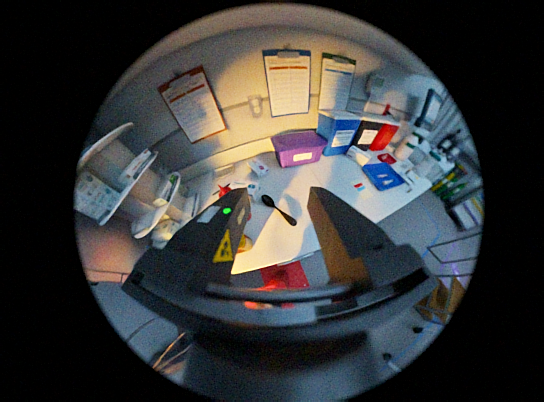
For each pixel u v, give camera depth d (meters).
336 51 0.204
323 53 0.213
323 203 0.068
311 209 0.089
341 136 0.456
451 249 0.639
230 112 0.398
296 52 0.209
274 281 0.552
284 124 0.532
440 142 0.880
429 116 0.311
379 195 0.410
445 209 1.003
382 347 0.407
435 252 0.744
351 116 0.364
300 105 0.432
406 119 0.528
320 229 0.068
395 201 0.382
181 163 0.514
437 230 0.884
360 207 0.392
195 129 0.385
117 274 0.163
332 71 0.284
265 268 1.076
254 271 1.078
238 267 0.325
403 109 0.445
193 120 0.347
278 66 0.258
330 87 0.356
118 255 0.196
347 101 0.424
